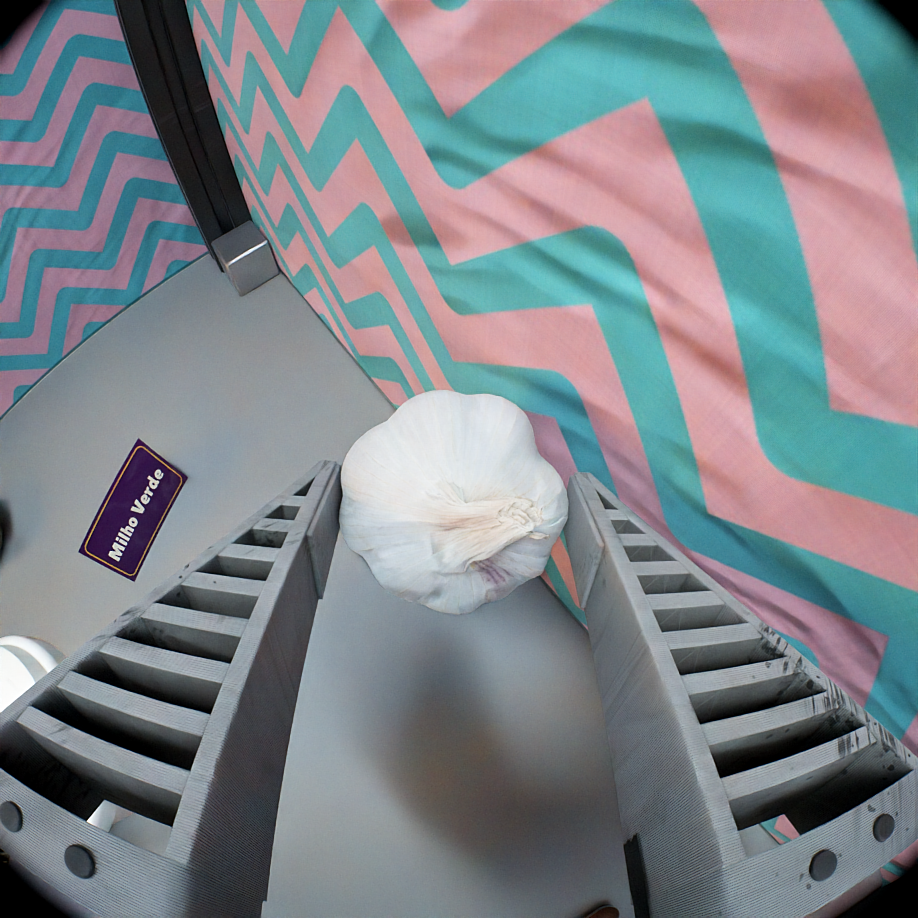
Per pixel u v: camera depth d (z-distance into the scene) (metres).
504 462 0.095
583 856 0.181
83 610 0.232
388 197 0.135
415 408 0.098
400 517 0.091
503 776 0.204
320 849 0.182
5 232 0.201
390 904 0.168
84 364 0.315
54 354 0.307
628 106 0.055
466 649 0.233
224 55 0.163
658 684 0.058
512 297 0.116
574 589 0.212
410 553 0.093
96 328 0.327
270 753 0.059
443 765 0.206
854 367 0.050
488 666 0.229
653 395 0.094
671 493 0.108
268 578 0.072
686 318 0.075
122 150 0.235
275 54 0.126
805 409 0.062
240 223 0.324
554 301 0.103
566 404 0.126
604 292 0.088
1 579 0.234
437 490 0.089
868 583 0.064
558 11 0.050
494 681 0.226
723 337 0.070
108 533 0.223
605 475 0.130
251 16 0.117
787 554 0.082
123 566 0.234
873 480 0.055
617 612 0.078
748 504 0.086
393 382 0.260
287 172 0.196
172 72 0.196
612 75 0.053
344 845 0.184
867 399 0.051
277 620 0.068
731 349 0.070
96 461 0.277
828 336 0.052
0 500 0.261
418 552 0.092
